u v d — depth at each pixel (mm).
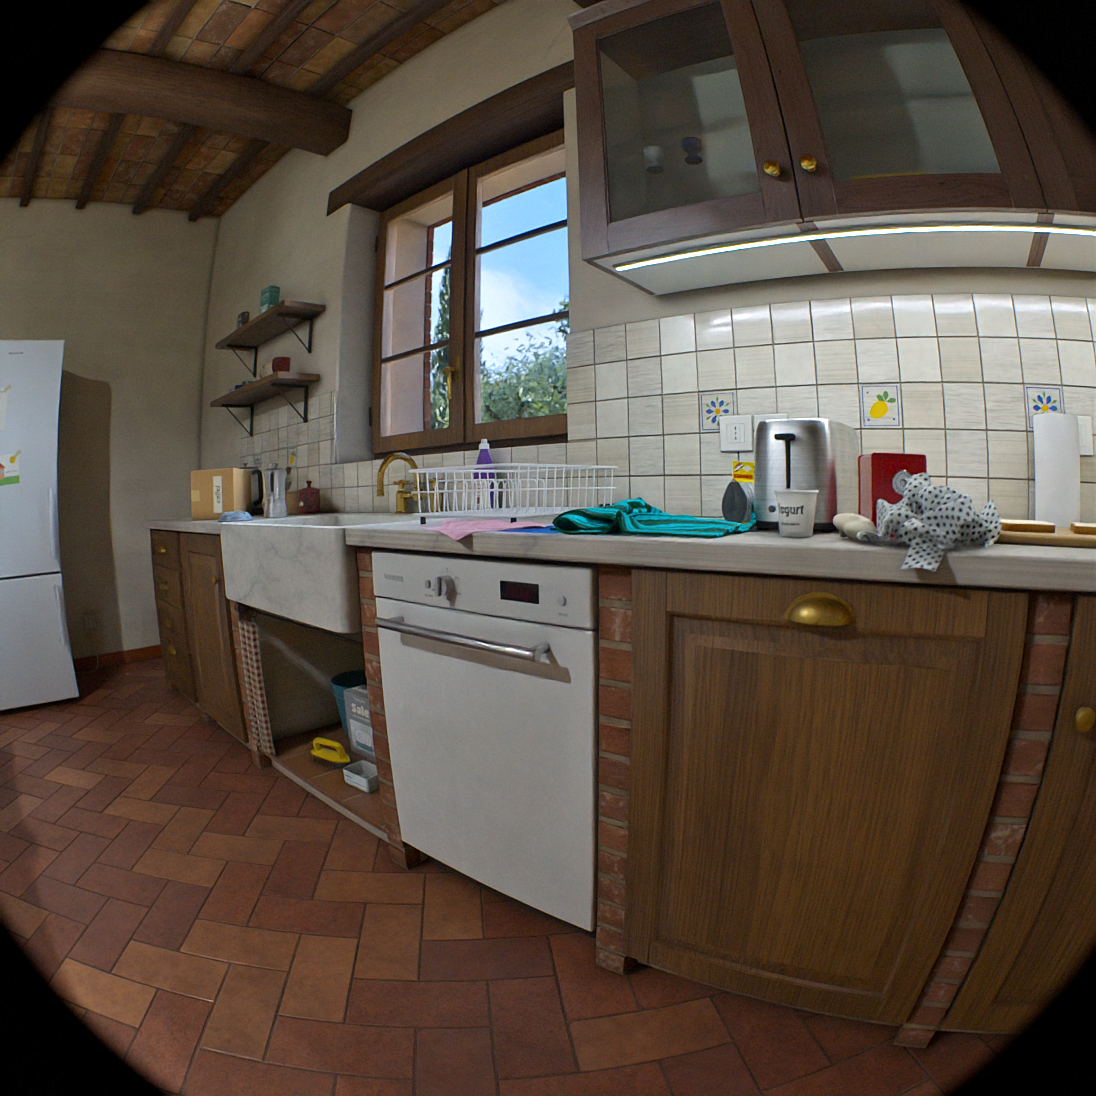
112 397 2935
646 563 902
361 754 1946
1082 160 565
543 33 1631
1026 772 588
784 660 798
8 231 2045
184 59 1596
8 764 1502
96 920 910
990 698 616
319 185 2502
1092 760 511
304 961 1004
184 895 1136
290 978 938
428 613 1245
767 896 821
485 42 1796
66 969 696
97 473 2900
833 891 752
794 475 971
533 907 1266
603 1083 723
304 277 2575
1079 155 565
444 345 2235
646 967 1051
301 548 1463
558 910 1105
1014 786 598
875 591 714
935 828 663
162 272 3084
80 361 2708
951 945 633
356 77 2145
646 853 955
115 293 2829
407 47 1972
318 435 2504
